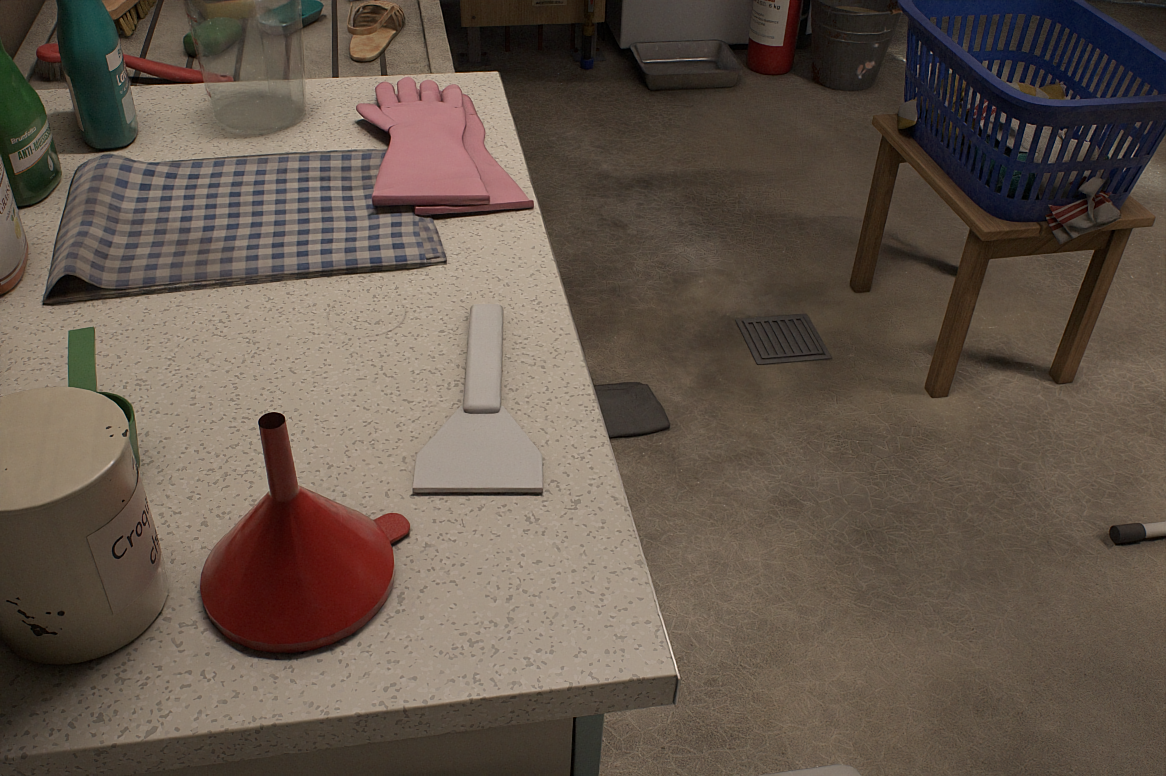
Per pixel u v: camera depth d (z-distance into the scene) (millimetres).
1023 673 1782
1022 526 2041
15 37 1467
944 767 1644
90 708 632
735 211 2922
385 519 749
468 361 878
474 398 841
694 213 2907
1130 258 2794
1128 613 1886
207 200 1074
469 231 1054
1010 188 2068
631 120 3333
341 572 673
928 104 2228
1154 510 2085
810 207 2950
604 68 3633
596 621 692
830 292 2633
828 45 3463
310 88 1296
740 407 2287
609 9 3790
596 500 776
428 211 1062
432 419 839
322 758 663
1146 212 2114
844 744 1670
